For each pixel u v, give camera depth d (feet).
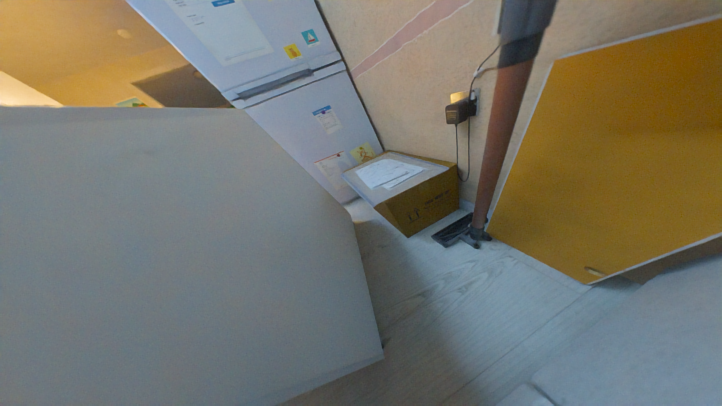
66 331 0.350
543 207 1.369
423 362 1.449
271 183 1.380
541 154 1.152
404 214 2.161
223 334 0.571
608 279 1.482
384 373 1.475
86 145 0.536
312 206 1.857
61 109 0.532
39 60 5.044
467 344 1.448
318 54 2.174
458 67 1.277
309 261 1.235
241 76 2.001
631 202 0.941
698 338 0.533
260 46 1.920
